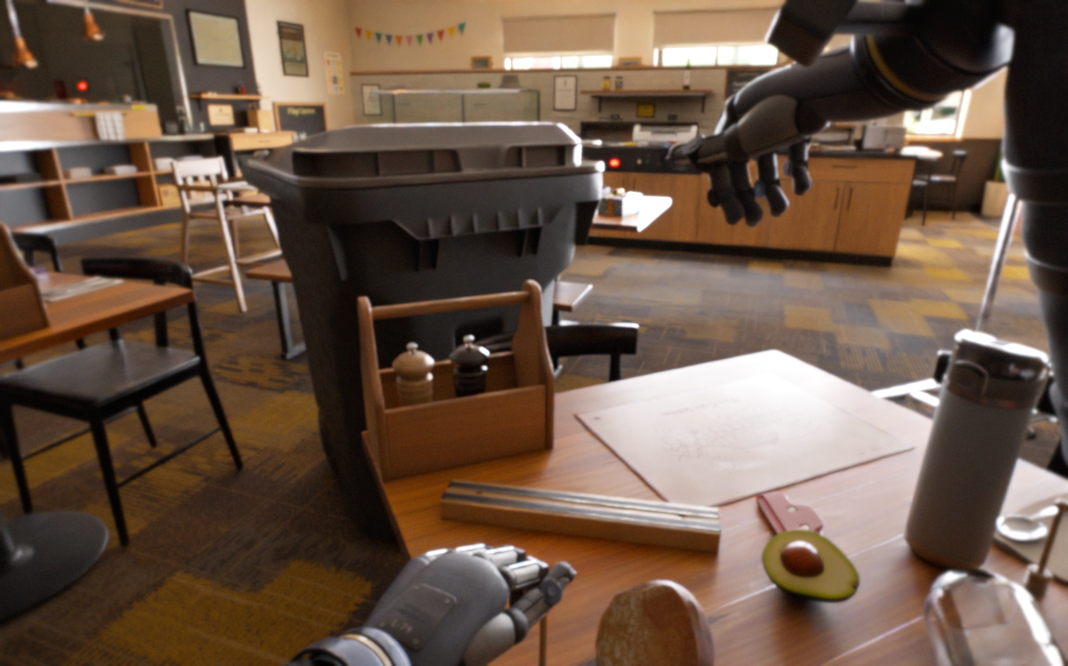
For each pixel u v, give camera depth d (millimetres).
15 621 1567
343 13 9700
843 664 563
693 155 412
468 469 866
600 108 6148
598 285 4568
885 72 297
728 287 4526
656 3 8270
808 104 341
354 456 1748
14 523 1898
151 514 1981
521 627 393
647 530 711
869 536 732
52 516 1931
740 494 808
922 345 3420
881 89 304
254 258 3972
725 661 566
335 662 314
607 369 3094
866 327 3701
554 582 425
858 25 248
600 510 735
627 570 677
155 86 9407
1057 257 272
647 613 527
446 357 1242
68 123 5796
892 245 4987
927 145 7763
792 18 230
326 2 9316
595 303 4145
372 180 1333
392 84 6386
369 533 1853
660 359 3219
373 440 880
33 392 1758
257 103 8311
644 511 735
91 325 1464
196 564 1764
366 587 1681
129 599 1638
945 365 1273
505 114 6499
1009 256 5510
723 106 5774
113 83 9319
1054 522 618
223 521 1948
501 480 840
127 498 2061
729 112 399
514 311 1708
